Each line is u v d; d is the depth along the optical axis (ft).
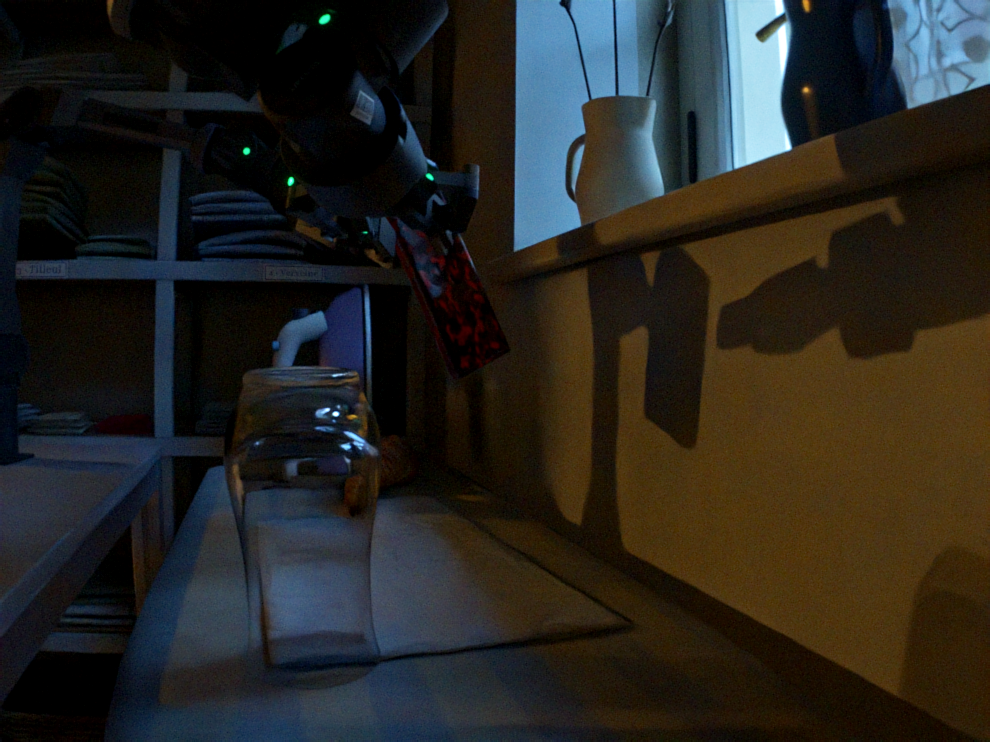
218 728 0.951
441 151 4.953
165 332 4.220
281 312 5.636
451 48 4.725
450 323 2.001
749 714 1.017
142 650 1.220
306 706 1.042
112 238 4.363
